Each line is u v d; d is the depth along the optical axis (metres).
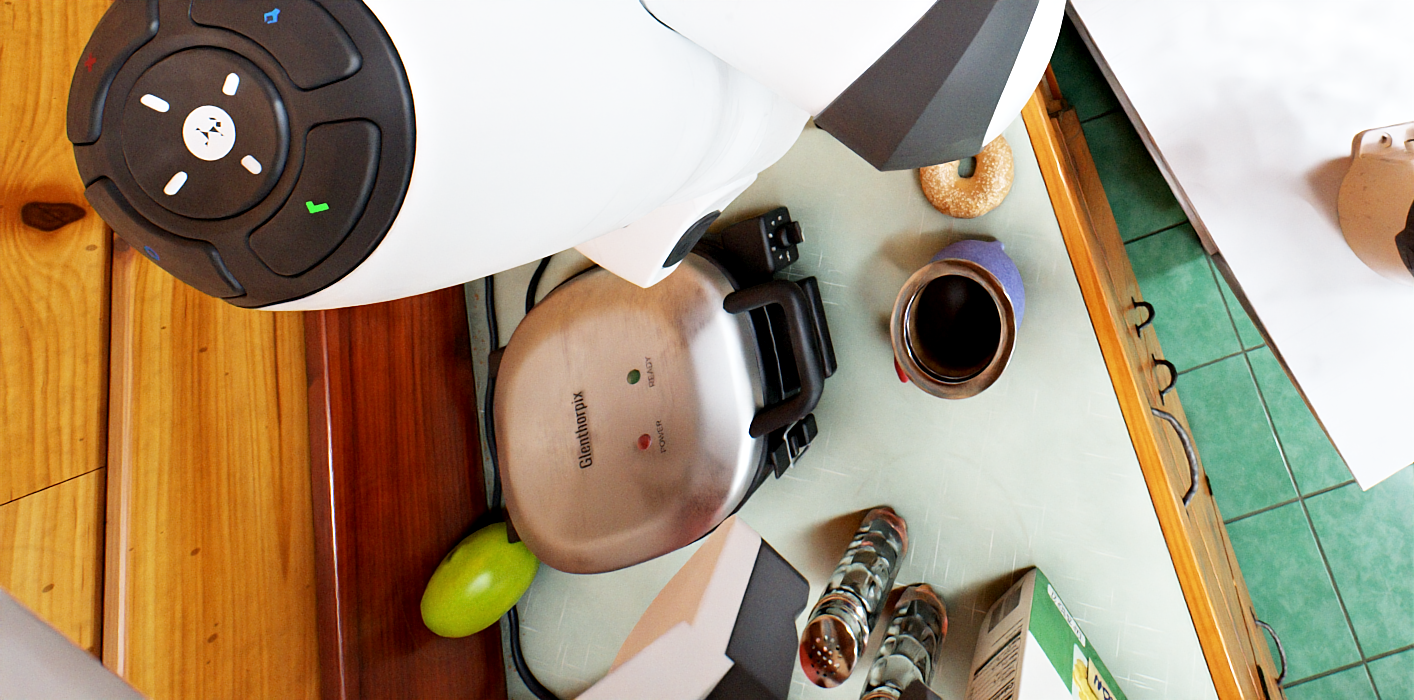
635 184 0.151
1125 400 0.447
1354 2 0.601
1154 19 0.622
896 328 0.383
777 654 0.062
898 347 0.380
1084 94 1.380
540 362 0.402
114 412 0.350
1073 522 0.436
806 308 0.413
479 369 0.512
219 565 0.364
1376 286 0.549
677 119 0.160
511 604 0.440
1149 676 0.412
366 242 0.098
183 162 0.095
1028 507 0.441
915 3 0.133
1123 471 0.438
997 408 0.457
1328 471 1.175
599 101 0.132
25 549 0.309
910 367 0.377
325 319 0.435
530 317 0.420
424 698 0.414
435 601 0.415
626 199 0.151
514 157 0.113
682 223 0.229
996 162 0.468
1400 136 0.563
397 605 0.418
